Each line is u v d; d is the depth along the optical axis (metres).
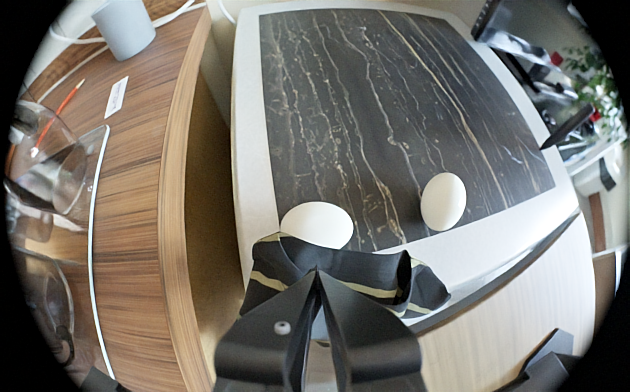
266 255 0.161
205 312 0.242
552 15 0.204
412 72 0.282
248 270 0.187
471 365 0.158
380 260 0.162
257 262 0.174
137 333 0.098
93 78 0.192
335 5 0.358
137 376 0.084
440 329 0.177
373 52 0.294
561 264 0.195
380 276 0.163
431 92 0.269
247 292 0.168
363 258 0.162
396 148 0.233
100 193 0.133
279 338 0.054
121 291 0.108
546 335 0.156
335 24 0.323
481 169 0.229
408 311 0.179
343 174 0.220
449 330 0.176
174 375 0.090
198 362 0.117
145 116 0.160
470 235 0.202
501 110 0.272
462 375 0.154
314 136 0.234
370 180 0.219
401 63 0.289
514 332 0.167
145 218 0.128
